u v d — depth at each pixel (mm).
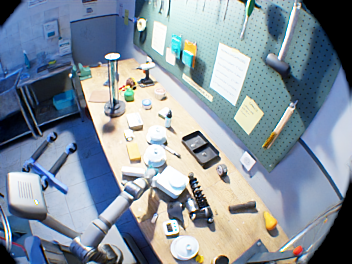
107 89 1414
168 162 991
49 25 1488
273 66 515
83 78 1495
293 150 612
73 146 1923
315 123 480
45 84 2129
